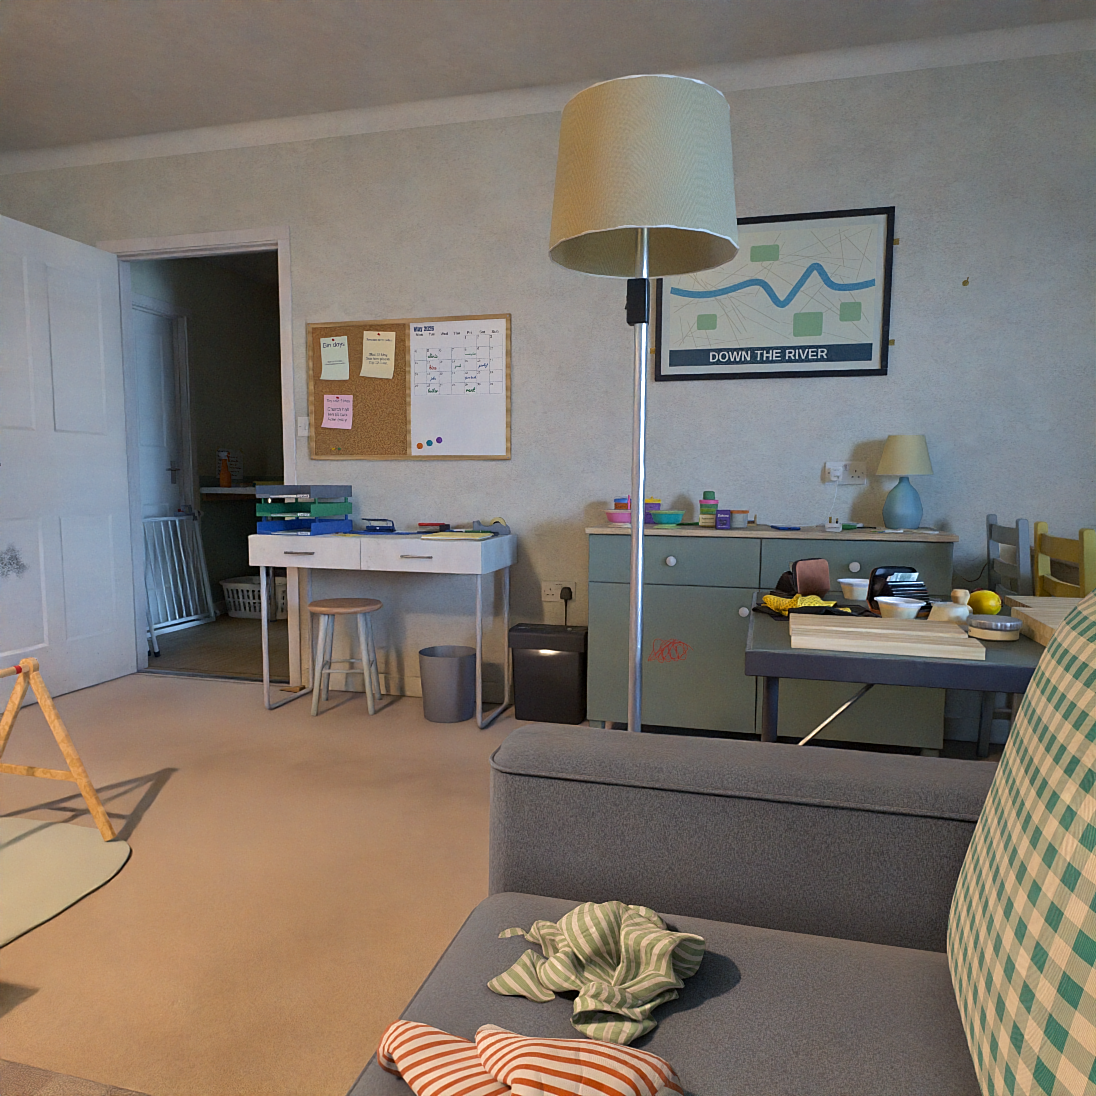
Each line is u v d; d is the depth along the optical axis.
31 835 2.155
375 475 3.560
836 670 1.172
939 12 2.639
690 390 3.176
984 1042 0.603
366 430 3.536
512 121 3.256
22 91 3.217
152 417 5.159
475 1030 0.767
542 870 1.053
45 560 3.460
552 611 3.409
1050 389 2.856
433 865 2.031
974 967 0.655
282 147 3.526
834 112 2.950
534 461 3.367
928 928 0.935
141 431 5.073
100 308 3.704
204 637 4.895
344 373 3.532
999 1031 0.576
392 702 3.502
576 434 3.310
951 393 2.938
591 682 2.936
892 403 2.992
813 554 2.695
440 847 2.130
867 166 2.939
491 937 0.918
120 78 3.107
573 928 0.846
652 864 1.014
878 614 1.526
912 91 2.878
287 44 2.856
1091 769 0.554
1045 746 0.647
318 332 3.550
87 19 2.707
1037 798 0.616
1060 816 0.568
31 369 3.368
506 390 3.349
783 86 2.985
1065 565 2.619
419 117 3.343
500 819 1.067
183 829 2.230
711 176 1.164
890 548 2.631
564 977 0.804
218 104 3.320
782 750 1.073
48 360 3.444
